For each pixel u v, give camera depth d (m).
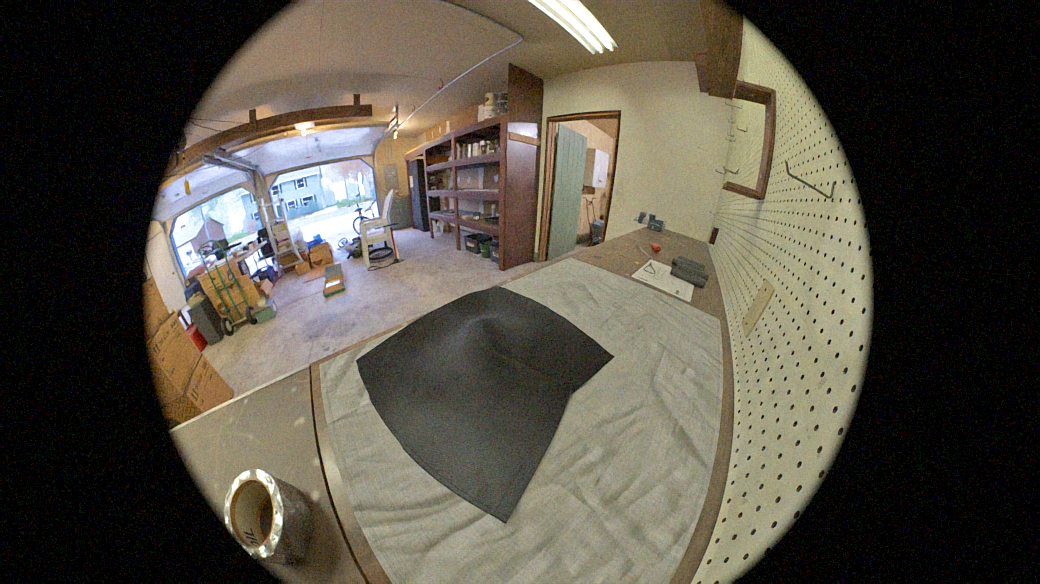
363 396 0.241
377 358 0.303
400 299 2.126
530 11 0.687
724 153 0.972
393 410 0.228
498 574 0.087
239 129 0.775
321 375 0.256
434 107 2.660
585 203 3.720
